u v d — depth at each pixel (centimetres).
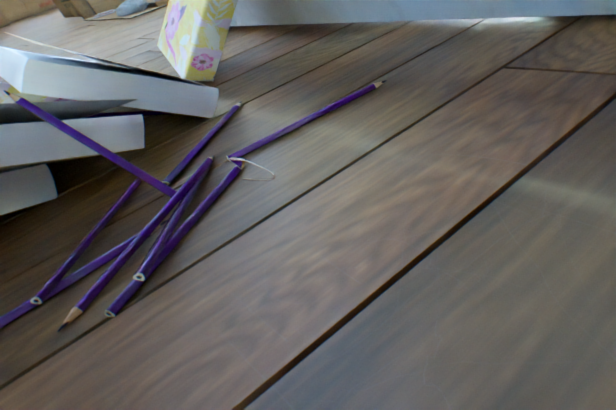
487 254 19.6
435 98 34.2
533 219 20.7
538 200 21.7
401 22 54.7
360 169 28.2
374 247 21.7
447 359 15.9
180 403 17.0
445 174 25.4
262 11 68.6
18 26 230.5
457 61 39.4
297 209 26.1
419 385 15.3
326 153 31.1
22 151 30.6
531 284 17.7
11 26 245.7
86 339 21.3
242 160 30.4
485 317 16.9
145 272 23.2
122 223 29.9
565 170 23.1
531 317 16.4
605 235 18.8
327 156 30.7
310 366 17.0
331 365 16.8
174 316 21.1
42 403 18.7
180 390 17.5
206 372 17.9
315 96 40.9
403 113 33.4
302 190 27.8
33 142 31.1
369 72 42.6
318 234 23.7
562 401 13.7
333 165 29.4
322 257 22.0
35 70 36.1
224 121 40.3
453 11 47.1
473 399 14.5
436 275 19.3
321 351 17.5
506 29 43.2
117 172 37.4
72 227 31.2
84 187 36.5
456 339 16.4
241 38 69.9
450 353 16.0
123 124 35.5
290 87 44.6
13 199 33.5
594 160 23.2
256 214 26.8
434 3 48.0
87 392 18.6
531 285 17.6
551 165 23.7
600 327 15.4
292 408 15.8
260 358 17.9
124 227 29.4
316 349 17.6
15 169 36.0
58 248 29.3
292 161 31.3
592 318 15.8
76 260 26.5
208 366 18.2
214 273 23.1
